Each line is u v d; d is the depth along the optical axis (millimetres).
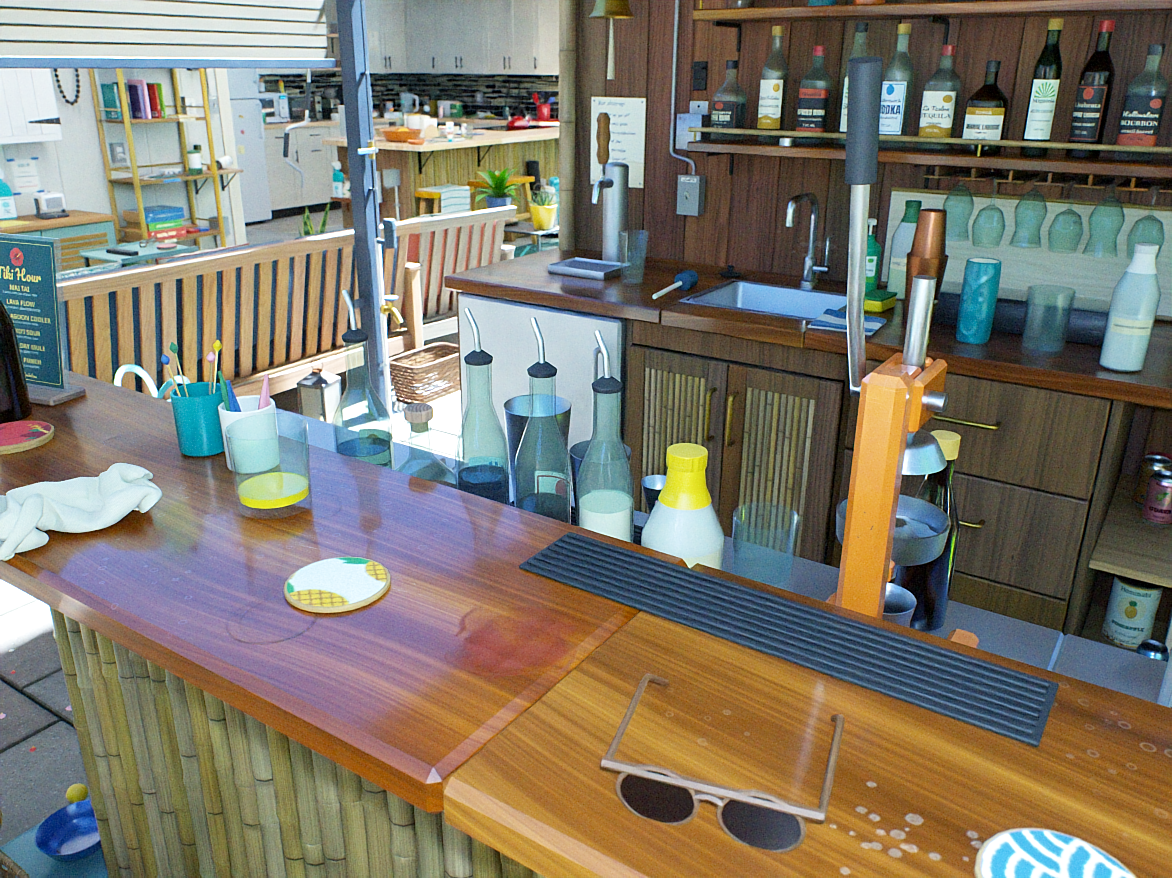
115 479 990
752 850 577
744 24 2714
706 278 2797
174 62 3173
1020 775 639
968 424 2057
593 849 577
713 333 2374
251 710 741
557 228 5463
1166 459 2289
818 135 2491
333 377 4044
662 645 781
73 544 939
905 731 681
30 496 925
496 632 796
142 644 811
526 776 636
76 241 5566
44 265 1297
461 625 806
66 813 1974
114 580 874
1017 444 2051
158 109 6024
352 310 1164
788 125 2729
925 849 579
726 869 564
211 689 767
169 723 1434
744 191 2861
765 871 562
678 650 774
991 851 570
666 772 584
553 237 8846
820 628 792
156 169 6333
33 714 2350
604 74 3005
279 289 3935
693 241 3004
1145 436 2453
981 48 2401
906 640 776
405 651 771
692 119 2819
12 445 1154
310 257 4020
